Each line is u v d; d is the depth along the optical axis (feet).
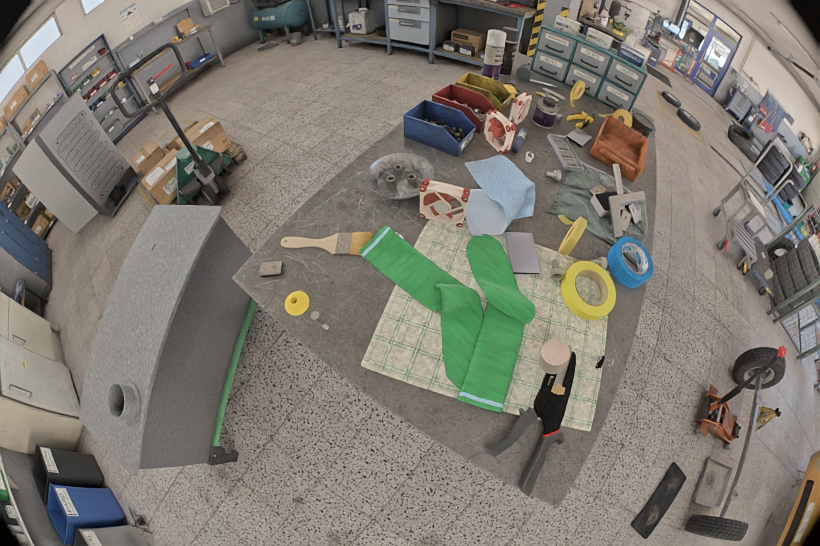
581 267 1.696
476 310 1.637
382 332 1.617
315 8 10.247
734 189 4.684
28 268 3.584
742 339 3.964
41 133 2.111
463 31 7.910
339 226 1.961
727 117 11.635
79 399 3.461
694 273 4.827
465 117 2.231
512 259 1.784
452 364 1.507
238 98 8.304
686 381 3.774
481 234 1.869
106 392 1.843
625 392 3.846
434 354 1.559
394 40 8.723
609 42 2.260
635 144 2.454
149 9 5.339
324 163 6.166
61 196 4.329
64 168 3.471
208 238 2.809
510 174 2.134
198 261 2.700
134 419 1.754
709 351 3.972
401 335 1.609
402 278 1.734
